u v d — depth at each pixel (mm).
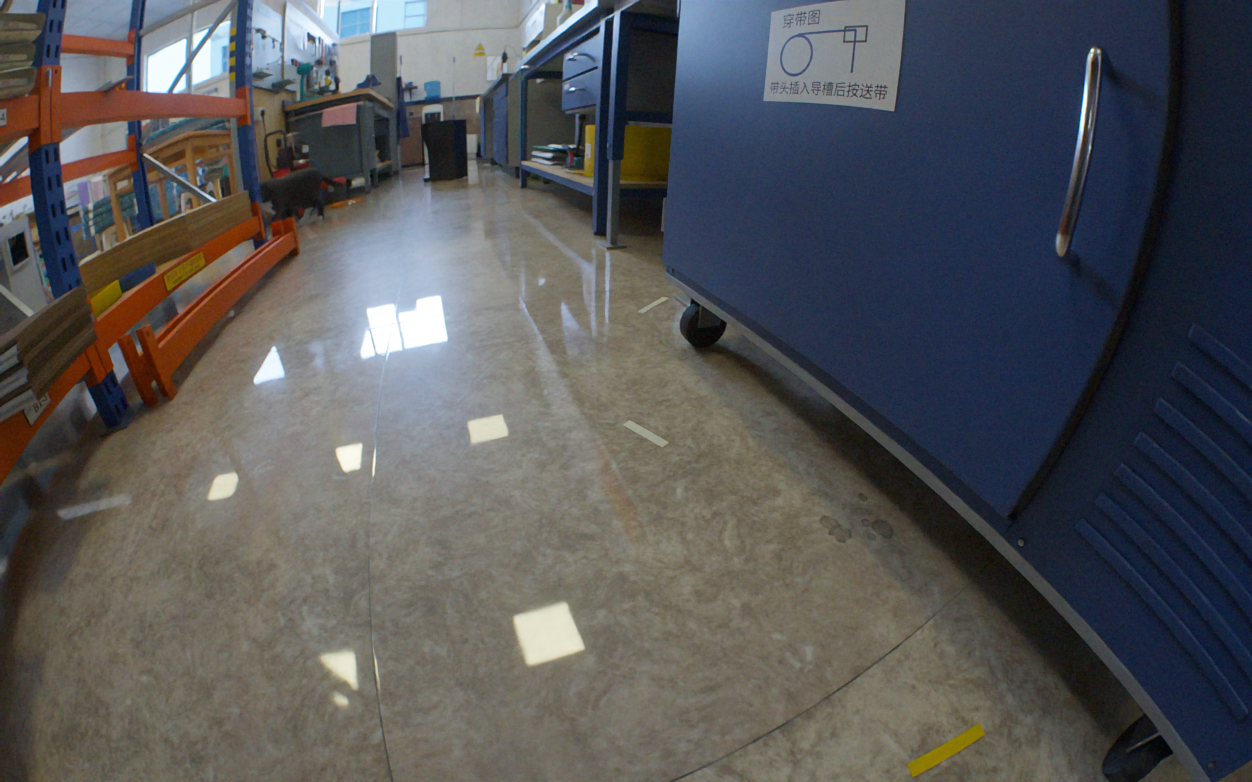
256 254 963
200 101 559
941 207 239
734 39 362
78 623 143
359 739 204
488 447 475
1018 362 215
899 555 375
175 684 171
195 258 693
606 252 1146
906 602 331
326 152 2427
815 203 346
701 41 410
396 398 540
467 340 685
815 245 360
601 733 242
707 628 316
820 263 361
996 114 176
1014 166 180
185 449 399
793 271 395
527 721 243
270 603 271
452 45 4819
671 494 436
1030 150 166
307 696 217
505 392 567
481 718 240
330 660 248
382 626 284
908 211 265
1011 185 187
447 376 592
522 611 317
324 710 213
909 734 230
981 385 244
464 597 320
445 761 208
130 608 199
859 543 389
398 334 697
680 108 491
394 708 231
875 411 357
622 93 948
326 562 321
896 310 299
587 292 883
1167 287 118
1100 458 176
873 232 300
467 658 276
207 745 146
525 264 1035
